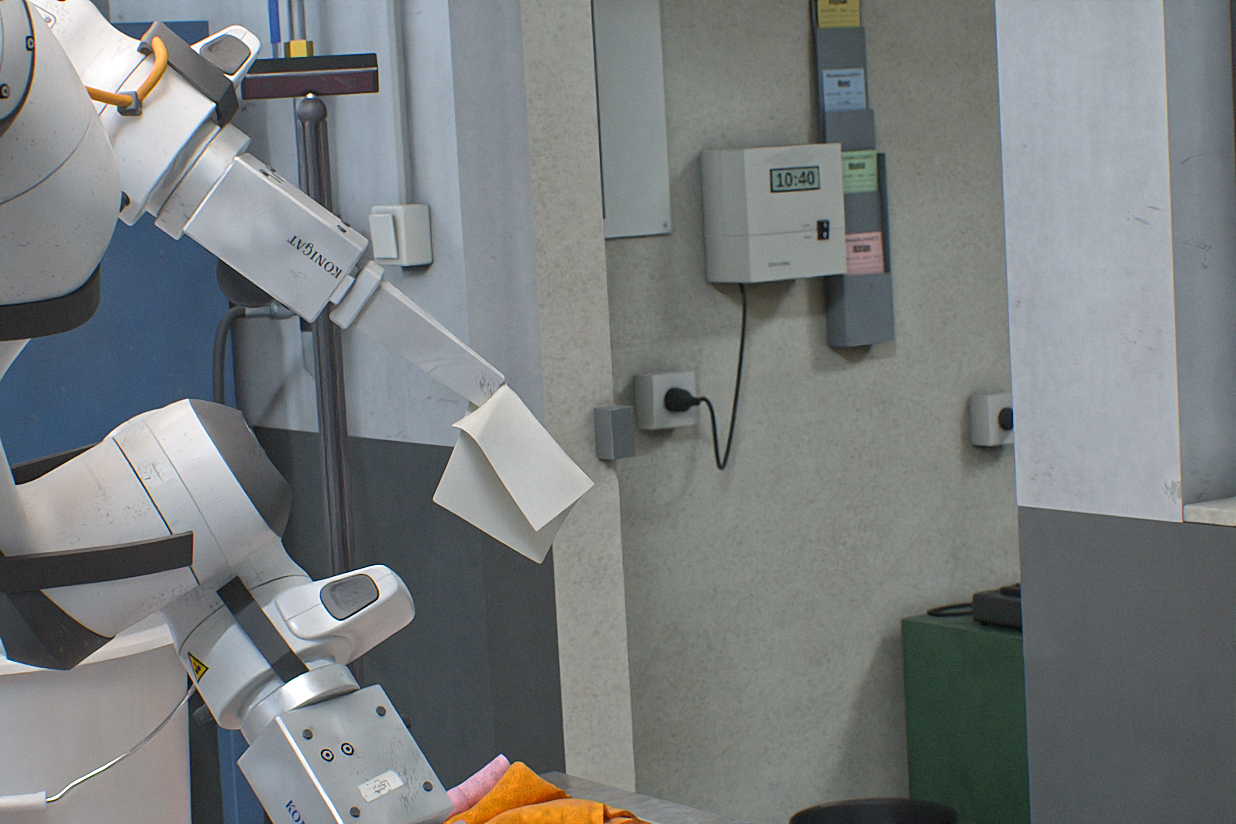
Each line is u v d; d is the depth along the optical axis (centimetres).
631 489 430.1
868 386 456.7
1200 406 241.2
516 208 331.6
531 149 332.4
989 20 468.2
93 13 155.6
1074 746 254.1
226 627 159.7
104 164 140.1
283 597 160.3
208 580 157.1
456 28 325.6
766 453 445.1
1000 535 475.2
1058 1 246.1
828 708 455.0
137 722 205.0
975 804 448.8
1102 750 251.2
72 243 139.7
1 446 147.6
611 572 342.1
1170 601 242.7
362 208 345.0
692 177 434.1
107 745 203.0
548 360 335.3
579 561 339.3
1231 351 243.2
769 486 445.7
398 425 343.4
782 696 449.3
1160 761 245.6
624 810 238.0
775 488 446.5
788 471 447.8
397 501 345.5
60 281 140.8
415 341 157.9
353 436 352.5
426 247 332.3
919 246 461.6
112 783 203.5
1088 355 247.6
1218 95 240.7
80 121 138.1
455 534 335.4
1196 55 238.9
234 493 153.7
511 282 331.7
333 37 346.4
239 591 159.3
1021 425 255.3
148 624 205.6
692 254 434.8
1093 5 242.8
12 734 199.3
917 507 464.1
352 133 345.1
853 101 450.1
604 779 342.9
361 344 348.6
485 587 331.6
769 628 447.1
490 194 329.4
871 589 459.1
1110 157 243.0
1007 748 441.4
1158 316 240.4
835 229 436.5
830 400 452.2
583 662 340.3
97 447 155.8
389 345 157.7
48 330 141.8
